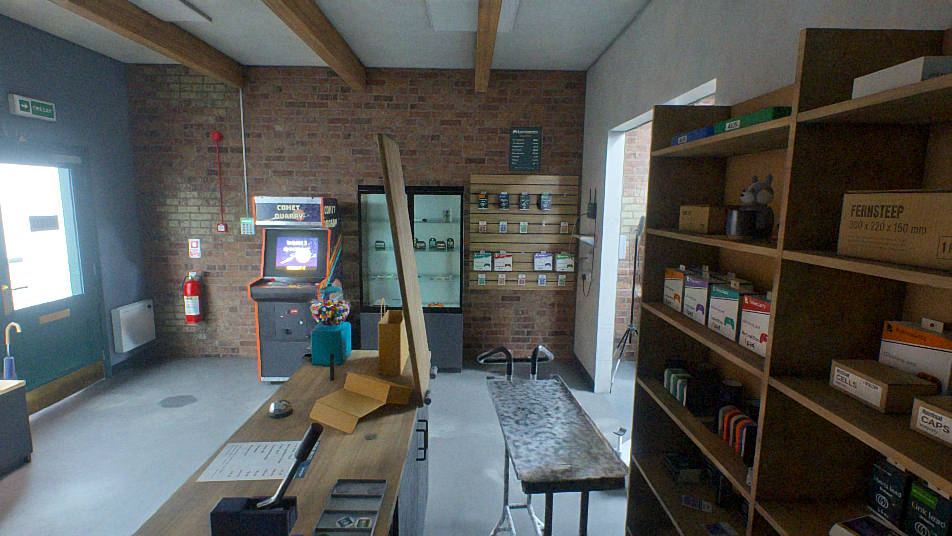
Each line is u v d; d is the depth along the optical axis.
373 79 4.596
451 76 4.599
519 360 2.292
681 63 2.541
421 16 3.288
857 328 1.227
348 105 4.630
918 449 0.879
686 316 1.881
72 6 2.646
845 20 1.434
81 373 4.081
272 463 1.401
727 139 1.472
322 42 3.229
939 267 0.859
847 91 1.140
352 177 4.732
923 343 1.086
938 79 0.803
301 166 4.709
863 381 1.080
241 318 4.930
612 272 4.034
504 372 4.663
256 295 4.037
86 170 4.094
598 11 3.161
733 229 1.451
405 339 2.261
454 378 4.490
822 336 1.229
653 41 2.933
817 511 1.253
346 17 3.324
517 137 4.680
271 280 4.076
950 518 1.055
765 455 1.277
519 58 4.232
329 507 1.200
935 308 1.136
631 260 4.882
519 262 4.860
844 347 1.234
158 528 1.122
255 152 4.687
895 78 0.976
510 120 4.666
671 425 2.241
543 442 1.567
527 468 1.414
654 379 2.170
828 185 1.172
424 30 3.560
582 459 1.467
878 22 1.317
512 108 4.648
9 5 3.191
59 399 3.864
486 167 4.730
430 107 4.641
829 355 1.237
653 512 2.306
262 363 4.231
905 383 1.020
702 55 2.313
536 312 4.952
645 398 2.220
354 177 4.732
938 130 1.134
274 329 4.187
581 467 1.423
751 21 1.913
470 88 4.618
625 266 4.890
